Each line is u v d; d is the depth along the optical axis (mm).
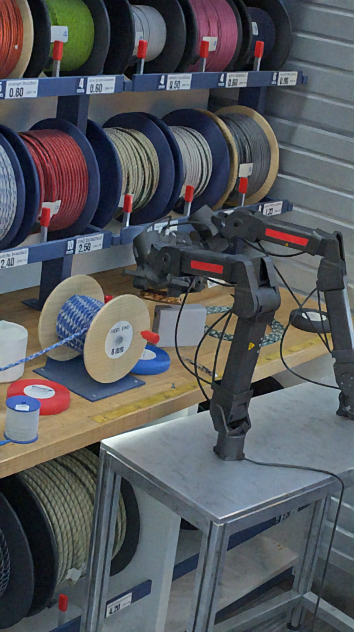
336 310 2617
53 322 2512
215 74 2835
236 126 3185
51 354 2543
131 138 2879
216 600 2263
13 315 2876
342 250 2615
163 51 2820
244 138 3173
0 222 2502
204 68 2810
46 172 2589
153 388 2556
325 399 2786
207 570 2218
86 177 2686
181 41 2774
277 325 3046
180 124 3143
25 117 2869
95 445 2852
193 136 3073
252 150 3181
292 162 3295
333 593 3452
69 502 2692
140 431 2484
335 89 3146
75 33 2536
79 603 3070
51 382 2450
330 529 3468
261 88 3249
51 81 2405
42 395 2379
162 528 2789
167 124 3175
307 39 3173
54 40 2490
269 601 3129
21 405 2207
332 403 2768
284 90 3264
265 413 2661
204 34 2843
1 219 2499
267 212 3195
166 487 2274
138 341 2532
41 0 2411
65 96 2721
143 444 2425
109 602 2735
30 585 2546
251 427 2578
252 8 3136
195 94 3373
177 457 2388
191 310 2795
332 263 2568
